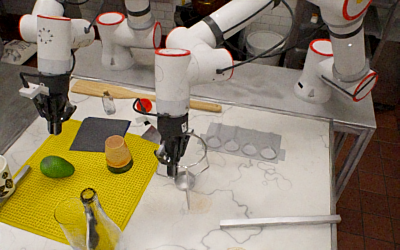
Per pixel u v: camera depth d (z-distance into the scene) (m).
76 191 0.965
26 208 0.924
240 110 1.228
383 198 2.008
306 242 0.860
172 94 0.729
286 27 2.745
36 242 0.856
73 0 2.679
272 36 2.684
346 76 1.097
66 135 1.128
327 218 0.879
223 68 0.779
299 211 0.925
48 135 1.132
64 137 1.121
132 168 1.026
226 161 1.053
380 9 2.464
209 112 1.220
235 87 1.396
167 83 0.720
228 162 1.050
